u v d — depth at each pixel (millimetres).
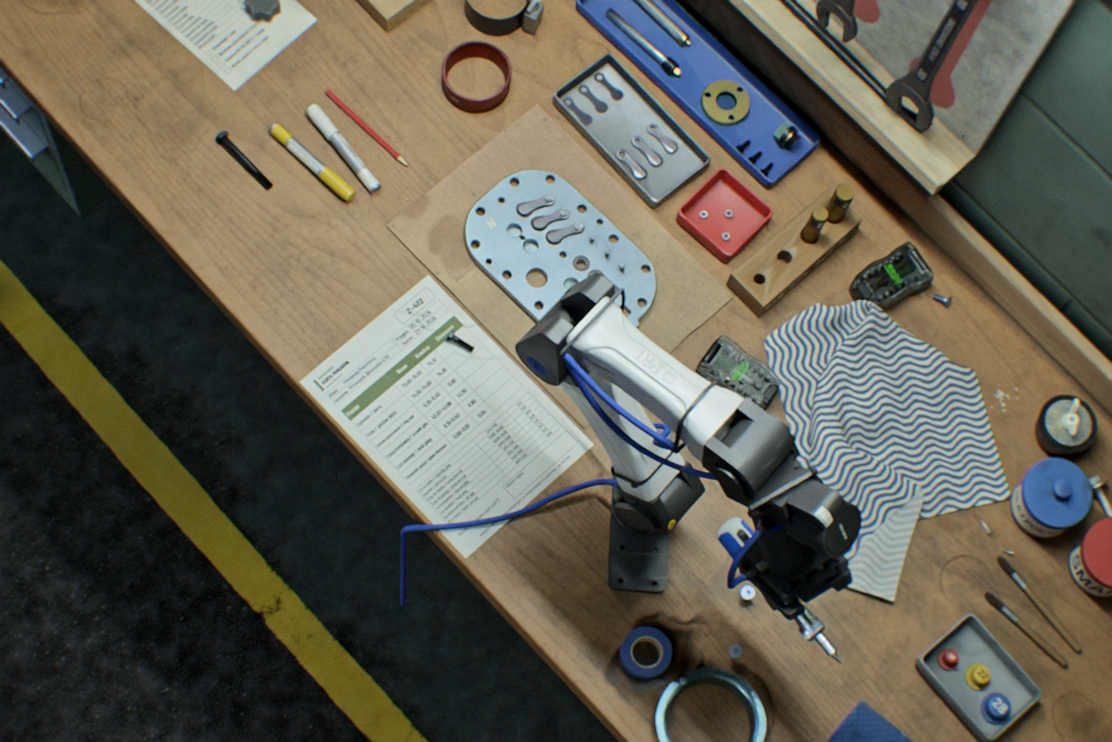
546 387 2300
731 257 2358
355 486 3177
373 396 2284
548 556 2232
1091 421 2291
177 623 3078
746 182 2416
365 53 2442
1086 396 2348
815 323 2330
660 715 2152
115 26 2431
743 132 2437
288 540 3138
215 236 2341
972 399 2329
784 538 1907
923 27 2119
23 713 3011
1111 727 2207
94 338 3234
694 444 1859
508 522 2243
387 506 3169
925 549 2266
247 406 3212
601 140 2419
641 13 2486
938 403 2327
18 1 2435
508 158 2400
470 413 2285
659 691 2187
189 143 2382
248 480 3168
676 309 2346
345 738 3034
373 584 3123
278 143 2390
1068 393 2348
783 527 1897
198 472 3167
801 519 1849
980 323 2372
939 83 2167
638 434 2057
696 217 2391
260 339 2299
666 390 1867
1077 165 2092
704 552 2247
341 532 3149
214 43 2431
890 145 2203
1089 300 2256
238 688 3049
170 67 2416
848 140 2402
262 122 2398
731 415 1858
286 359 2293
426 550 3148
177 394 3210
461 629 3107
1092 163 2067
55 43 2417
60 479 3146
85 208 3014
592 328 1896
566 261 2343
